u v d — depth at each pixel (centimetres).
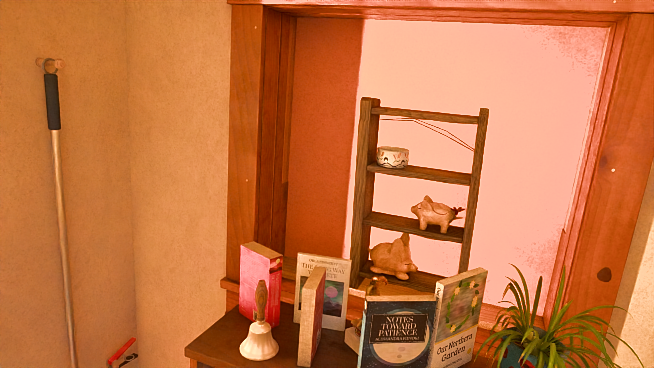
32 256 104.2
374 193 120.5
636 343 88.0
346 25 113.9
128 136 126.7
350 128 119.2
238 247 117.9
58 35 101.6
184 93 116.6
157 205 128.3
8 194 96.5
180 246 128.2
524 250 108.8
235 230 117.1
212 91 113.2
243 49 105.2
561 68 97.8
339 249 128.1
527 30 98.8
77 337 120.6
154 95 120.5
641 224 83.4
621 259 84.2
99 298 125.9
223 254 122.8
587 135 94.2
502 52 101.6
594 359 89.8
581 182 92.9
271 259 92.7
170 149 122.2
